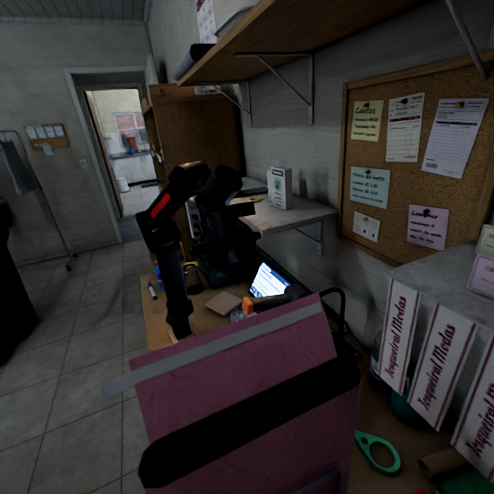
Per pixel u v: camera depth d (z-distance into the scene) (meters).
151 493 0.247
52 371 1.814
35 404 1.599
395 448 0.565
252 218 0.783
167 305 0.852
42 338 2.128
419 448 0.561
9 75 2.748
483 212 0.438
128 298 2.532
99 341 2.037
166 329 0.966
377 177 0.620
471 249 0.434
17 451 1.366
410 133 0.522
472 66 0.410
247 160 1.321
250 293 1.090
